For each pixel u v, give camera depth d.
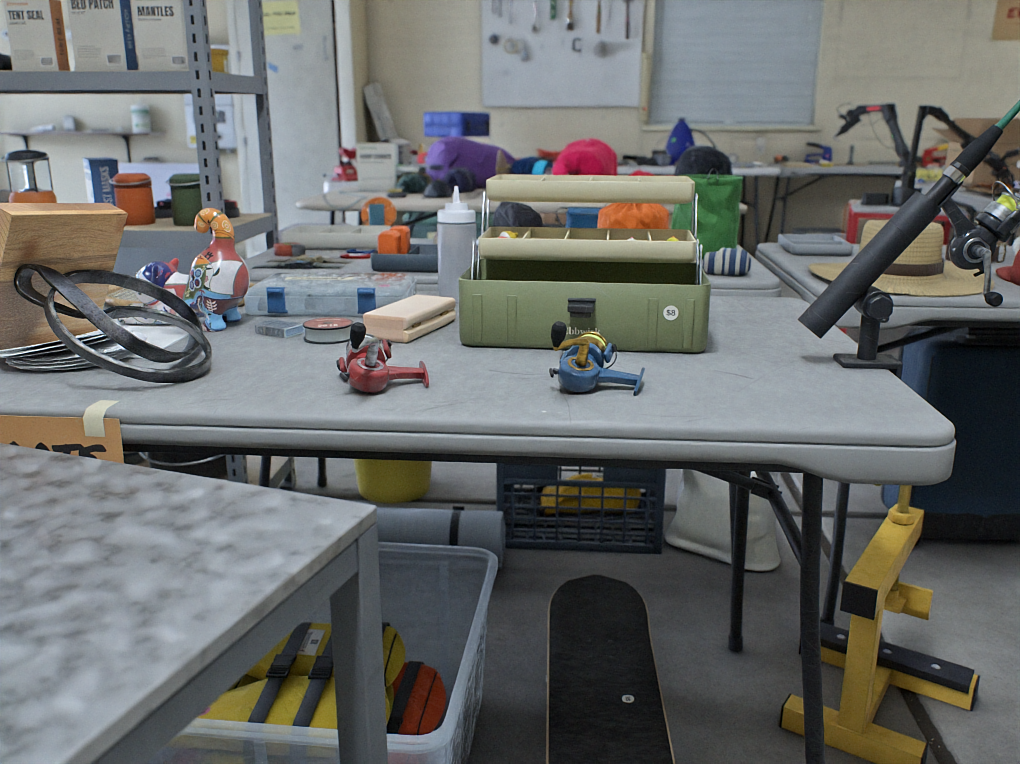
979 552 2.256
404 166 4.922
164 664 0.567
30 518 0.773
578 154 3.702
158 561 0.699
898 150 5.955
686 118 6.621
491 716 1.636
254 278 1.901
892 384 1.118
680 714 1.642
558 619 1.743
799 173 5.989
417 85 6.663
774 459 0.965
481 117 6.092
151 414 1.014
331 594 0.742
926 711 1.660
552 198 1.411
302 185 6.442
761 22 6.395
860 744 1.525
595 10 6.394
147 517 0.775
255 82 2.263
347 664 0.817
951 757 1.542
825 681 1.739
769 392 1.084
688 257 1.322
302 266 1.976
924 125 6.456
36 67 2.060
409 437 0.992
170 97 6.569
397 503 2.536
